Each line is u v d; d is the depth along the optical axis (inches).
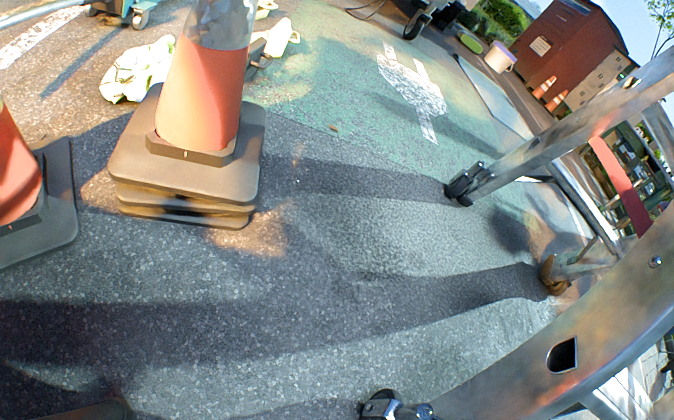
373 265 20.88
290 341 15.17
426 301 21.56
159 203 13.35
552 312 30.75
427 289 22.26
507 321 25.28
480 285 25.87
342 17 47.96
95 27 18.26
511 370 10.45
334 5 50.91
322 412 13.76
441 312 21.72
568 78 139.69
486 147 45.67
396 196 26.27
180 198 14.00
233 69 11.27
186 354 12.04
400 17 73.68
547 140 20.52
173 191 12.99
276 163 21.32
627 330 6.76
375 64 41.09
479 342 22.05
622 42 110.33
